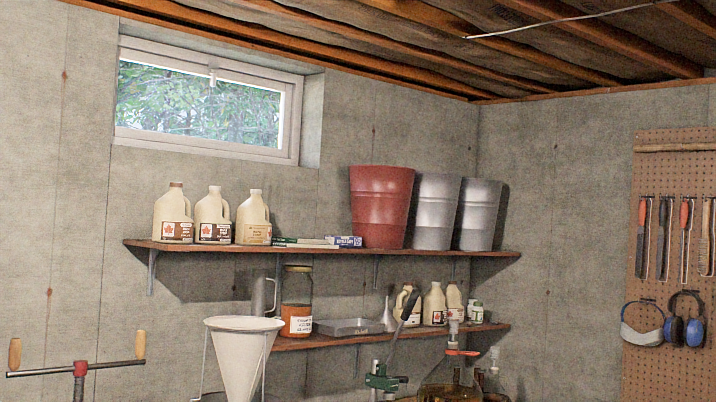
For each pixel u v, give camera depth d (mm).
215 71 2512
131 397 2176
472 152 3276
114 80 2116
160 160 2222
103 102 2095
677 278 2599
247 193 2445
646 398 2631
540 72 2733
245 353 1832
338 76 2712
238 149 2584
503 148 3194
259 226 2218
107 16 2097
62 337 2030
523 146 3118
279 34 2500
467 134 3249
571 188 2935
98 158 2089
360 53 2764
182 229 2049
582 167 2904
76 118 2042
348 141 2755
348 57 2723
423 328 2797
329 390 2719
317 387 2678
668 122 2657
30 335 1970
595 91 2959
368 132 2826
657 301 2622
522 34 2187
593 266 2843
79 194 2053
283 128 2720
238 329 1800
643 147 2663
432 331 2736
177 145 2399
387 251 2516
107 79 2101
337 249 2357
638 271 2635
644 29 2172
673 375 2564
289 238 2309
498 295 3167
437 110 3104
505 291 3141
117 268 2136
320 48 2628
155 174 2212
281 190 2543
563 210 2956
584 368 2845
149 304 2209
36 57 1964
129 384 2170
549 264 2989
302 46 2571
